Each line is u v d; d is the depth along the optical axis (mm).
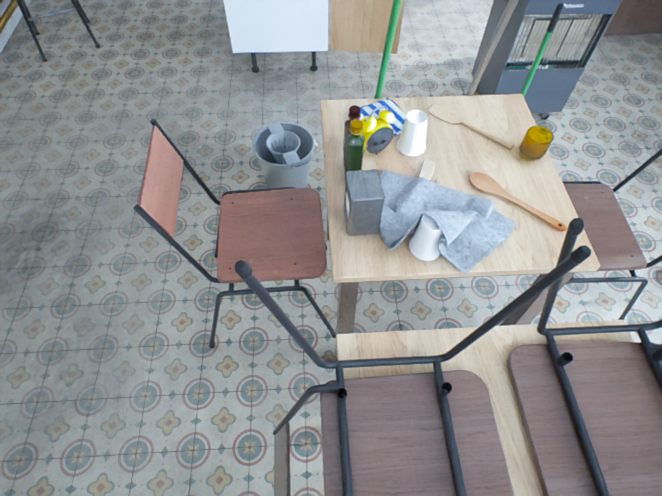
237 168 2372
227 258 1518
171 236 1300
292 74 2818
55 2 3269
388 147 1419
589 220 1617
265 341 1840
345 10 2499
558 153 2449
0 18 2751
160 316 1899
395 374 1017
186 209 2217
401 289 1978
